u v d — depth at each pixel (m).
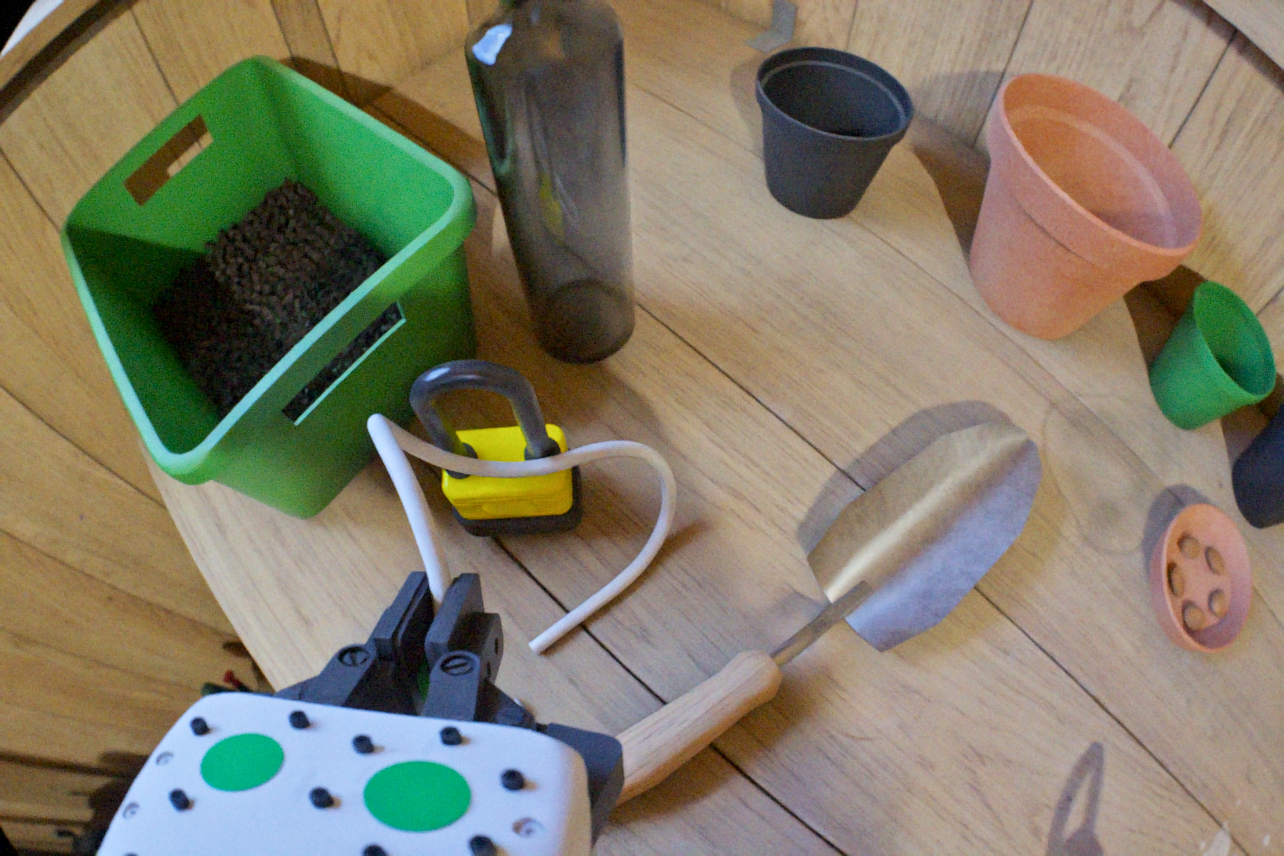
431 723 0.132
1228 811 0.276
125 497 0.561
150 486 0.587
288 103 0.363
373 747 0.119
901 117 0.390
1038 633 0.337
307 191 0.441
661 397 0.393
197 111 0.348
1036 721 0.316
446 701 0.149
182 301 0.402
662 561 0.355
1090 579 0.349
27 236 0.315
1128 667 0.325
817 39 0.526
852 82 0.415
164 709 0.815
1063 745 0.309
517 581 0.349
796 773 0.310
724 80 0.513
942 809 0.299
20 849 0.383
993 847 0.288
